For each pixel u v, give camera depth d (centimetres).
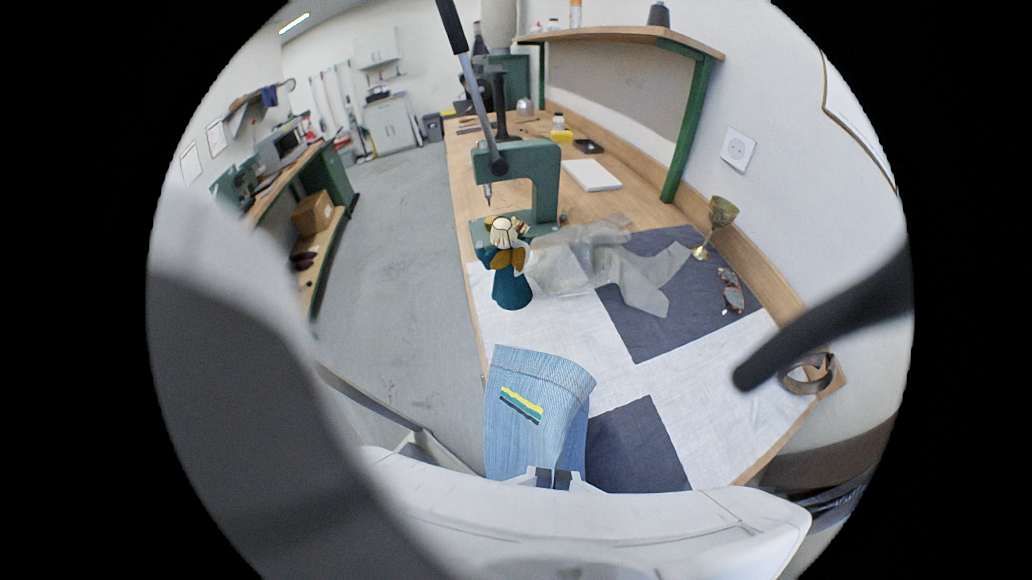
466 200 66.5
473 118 119.2
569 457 17.2
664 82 52.4
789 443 38.0
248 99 62.4
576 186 70.8
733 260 51.1
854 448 13.9
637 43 52.4
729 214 40.9
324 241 175.8
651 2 36.1
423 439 96.0
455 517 6.6
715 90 39.0
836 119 13.1
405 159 312.6
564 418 16.0
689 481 26.6
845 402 23.1
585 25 68.4
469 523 6.5
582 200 66.0
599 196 67.6
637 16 44.7
